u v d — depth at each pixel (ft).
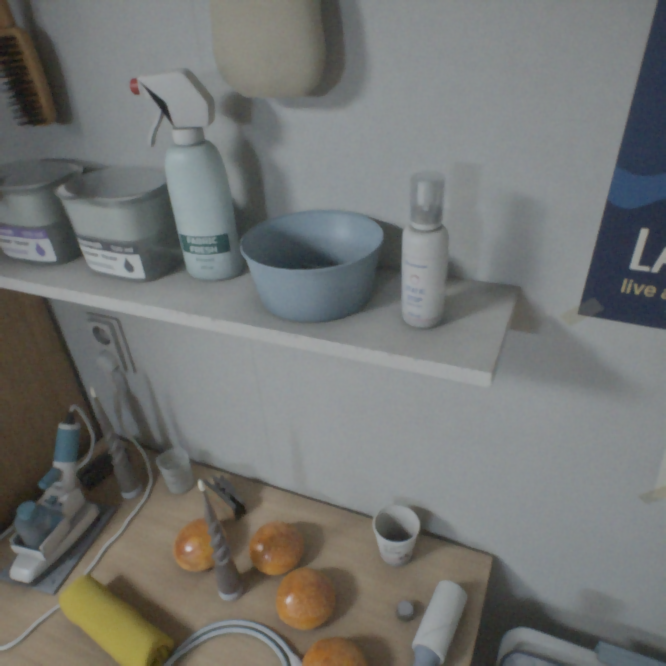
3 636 2.701
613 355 2.069
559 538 2.693
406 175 2.012
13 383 3.176
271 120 2.107
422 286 1.770
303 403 2.905
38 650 2.634
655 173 1.690
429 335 1.836
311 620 2.574
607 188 1.770
